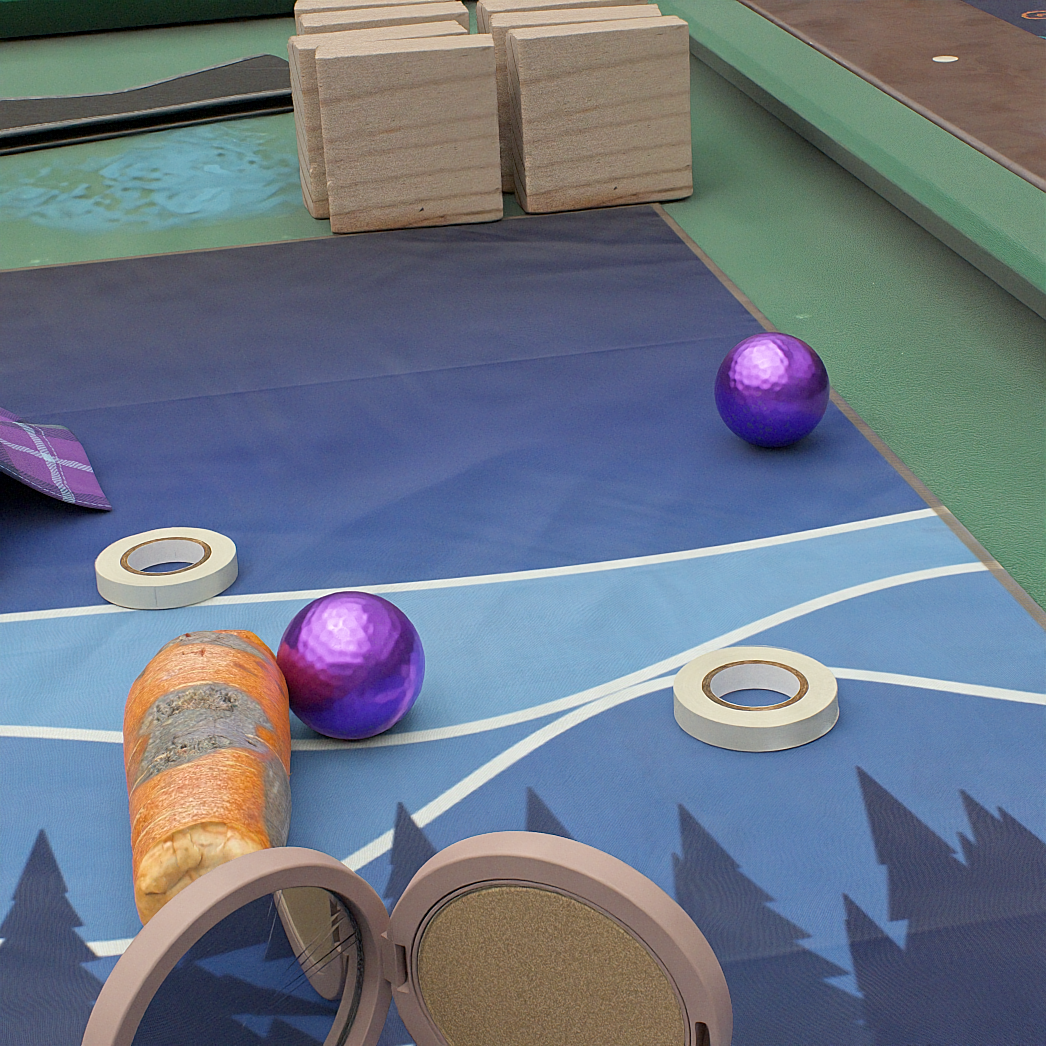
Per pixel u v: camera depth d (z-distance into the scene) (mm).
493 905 426
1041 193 935
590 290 973
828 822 556
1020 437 790
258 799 519
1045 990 487
